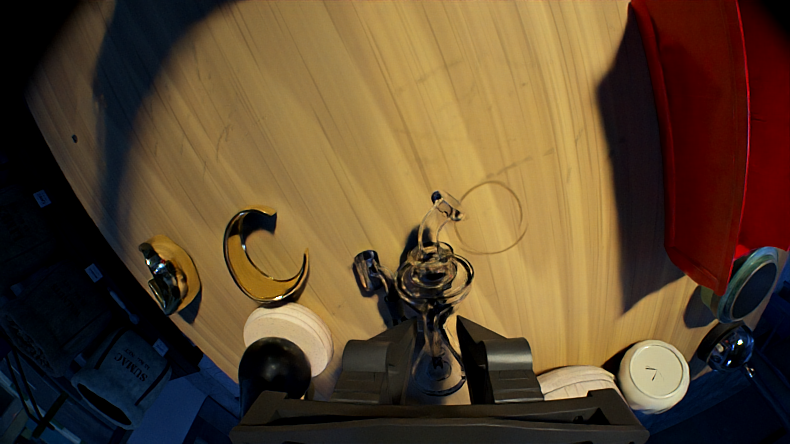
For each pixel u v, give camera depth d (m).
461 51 0.118
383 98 0.133
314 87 0.127
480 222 0.181
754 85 0.085
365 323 0.234
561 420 0.087
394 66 0.123
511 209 0.175
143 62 0.096
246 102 0.127
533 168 0.158
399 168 0.159
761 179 0.117
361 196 0.169
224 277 0.202
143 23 0.080
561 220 0.179
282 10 0.097
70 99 0.092
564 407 0.087
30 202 0.482
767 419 1.617
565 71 0.120
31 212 0.489
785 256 0.187
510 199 0.171
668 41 0.085
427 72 0.125
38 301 0.516
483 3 0.100
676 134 0.122
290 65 0.118
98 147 0.122
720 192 0.107
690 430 2.090
